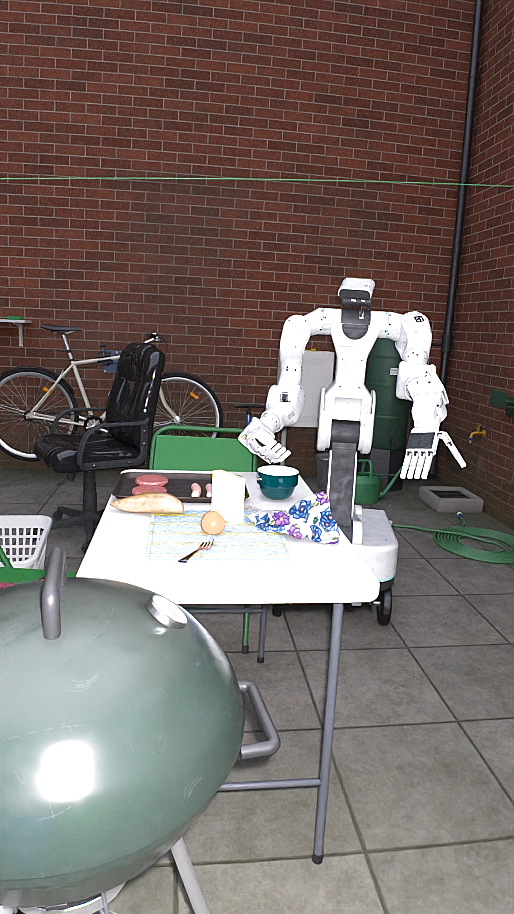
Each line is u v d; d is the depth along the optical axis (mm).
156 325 4462
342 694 1934
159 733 592
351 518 2409
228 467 2323
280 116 4229
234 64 4108
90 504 3220
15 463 4562
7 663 601
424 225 4539
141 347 3130
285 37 4106
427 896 1209
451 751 1676
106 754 554
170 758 585
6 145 4043
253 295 4501
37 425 4519
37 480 4289
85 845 521
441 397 1632
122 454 3043
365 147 4352
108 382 4513
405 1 4143
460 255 4547
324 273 4530
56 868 511
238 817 1406
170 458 2327
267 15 4057
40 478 4347
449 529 3658
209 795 616
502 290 3921
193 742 612
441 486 4368
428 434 1606
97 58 3987
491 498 4015
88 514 3229
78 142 4100
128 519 1418
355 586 1112
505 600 2704
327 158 4337
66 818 518
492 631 2405
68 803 523
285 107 4218
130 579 1086
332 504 2320
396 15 4159
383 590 2360
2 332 4331
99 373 4490
